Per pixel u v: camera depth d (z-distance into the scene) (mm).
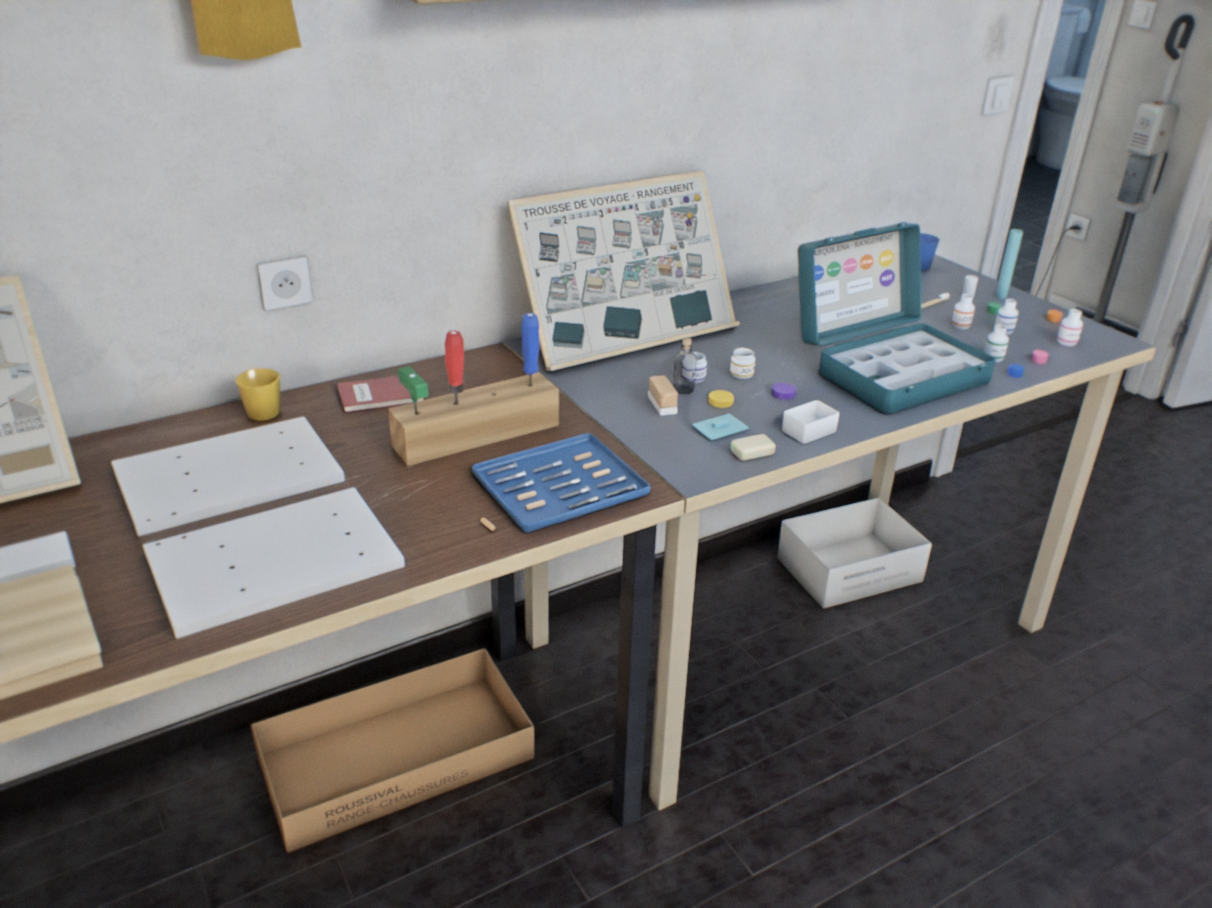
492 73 1842
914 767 2159
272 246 1781
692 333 2100
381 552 1454
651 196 2071
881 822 2040
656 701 1937
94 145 1575
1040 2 2450
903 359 1989
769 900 1887
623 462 1673
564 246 1983
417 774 2014
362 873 1915
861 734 2233
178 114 1614
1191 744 2237
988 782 2132
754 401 1893
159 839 1971
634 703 1852
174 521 1520
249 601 1359
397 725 2215
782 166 2278
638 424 1811
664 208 2085
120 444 1714
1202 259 3317
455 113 1840
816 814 2051
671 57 2012
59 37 1492
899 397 1849
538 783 2099
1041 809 2078
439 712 2249
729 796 2083
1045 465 3192
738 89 2126
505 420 1739
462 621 2406
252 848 1957
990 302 2310
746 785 2107
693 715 2267
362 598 1394
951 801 2088
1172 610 2615
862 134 2355
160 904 1856
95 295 1672
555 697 2304
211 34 1543
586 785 2097
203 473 1616
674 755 1990
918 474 3063
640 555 1682
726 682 2357
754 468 1696
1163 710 2320
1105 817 2066
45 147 1545
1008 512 2969
